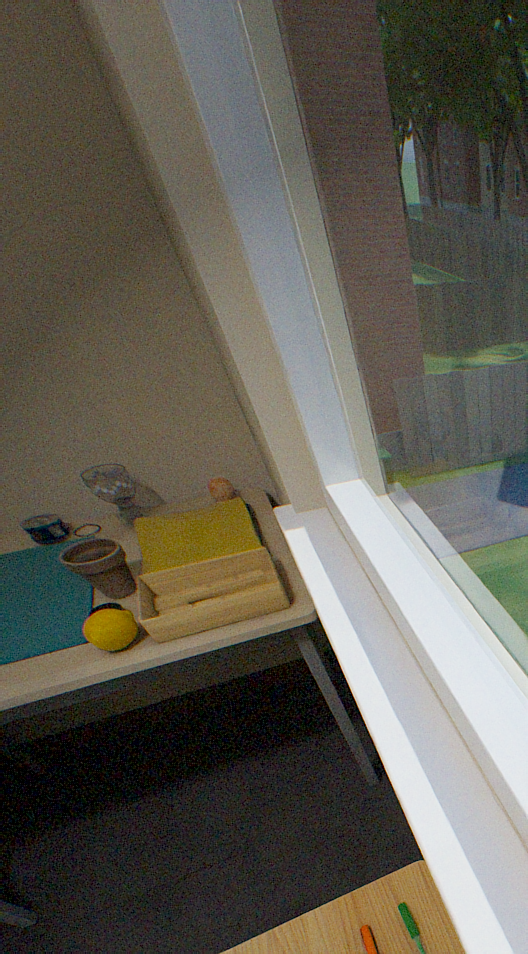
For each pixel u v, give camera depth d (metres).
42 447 1.136
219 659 1.037
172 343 1.116
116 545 1.008
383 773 1.678
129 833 1.520
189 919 1.355
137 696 1.694
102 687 0.960
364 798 1.613
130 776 1.655
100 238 0.963
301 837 1.520
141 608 0.932
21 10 0.770
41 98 0.830
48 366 1.051
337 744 1.756
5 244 0.916
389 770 0.415
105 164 0.906
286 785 1.641
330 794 1.621
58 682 0.879
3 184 0.871
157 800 1.597
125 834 1.517
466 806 0.393
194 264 0.516
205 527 1.168
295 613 1.017
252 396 0.579
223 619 0.976
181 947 1.308
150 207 0.965
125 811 1.569
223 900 1.391
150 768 1.677
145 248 0.999
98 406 1.132
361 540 0.559
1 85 0.806
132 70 0.393
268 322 0.514
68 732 1.661
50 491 1.199
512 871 0.358
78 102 0.849
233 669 1.798
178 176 0.441
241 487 1.389
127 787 1.627
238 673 1.820
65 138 0.868
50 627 0.969
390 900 0.635
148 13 0.379
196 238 0.472
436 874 0.356
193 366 1.160
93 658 0.920
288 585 1.080
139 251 0.998
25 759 1.573
